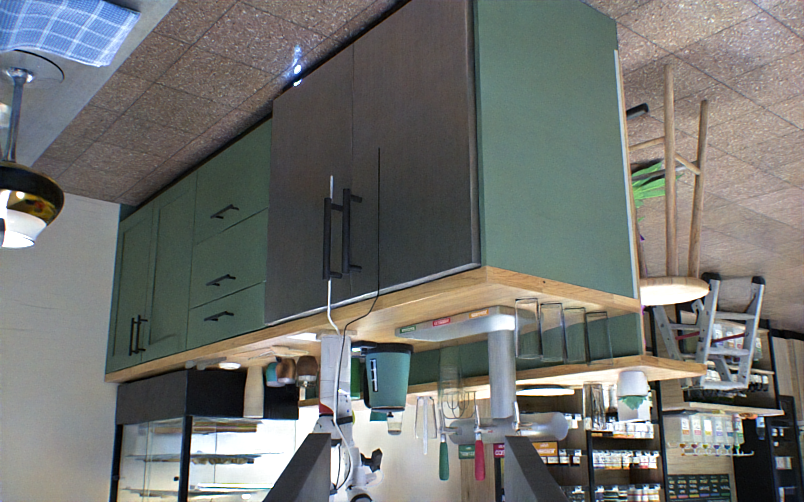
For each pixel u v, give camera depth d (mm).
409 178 2014
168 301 3253
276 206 2563
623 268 2123
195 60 2564
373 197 2130
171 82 2708
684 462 6670
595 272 2037
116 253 3859
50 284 3645
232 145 2970
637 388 2134
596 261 2050
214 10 2286
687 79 2708
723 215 4169
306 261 2358
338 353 2261
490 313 2022
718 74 2675
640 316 2135
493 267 1788
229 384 3204
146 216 3601
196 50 2503
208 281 2951
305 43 2465
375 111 2187
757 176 3613
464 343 2622
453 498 4966
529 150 1959
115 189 3731
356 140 2242
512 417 2195
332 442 2263
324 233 2186
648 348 6117
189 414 3070
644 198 3759
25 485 3411
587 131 2142
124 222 3838
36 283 3606
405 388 2605
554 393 2622
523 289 1841
